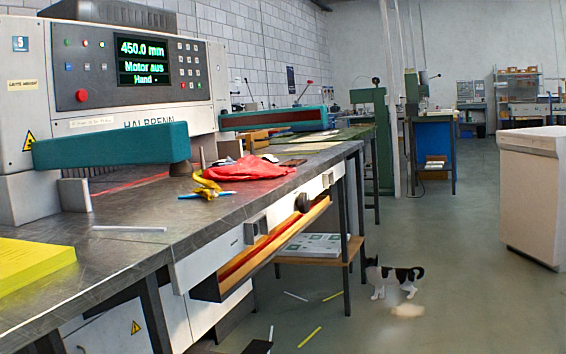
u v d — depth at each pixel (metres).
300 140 2.749
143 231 0.857
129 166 2.159
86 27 1.203
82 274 0.617
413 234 3.355
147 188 1.415
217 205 1.050
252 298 2.242
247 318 2.232
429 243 3.097
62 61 1.121
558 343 1.529
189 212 0.999
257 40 7.180
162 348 0.744
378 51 11.033
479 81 10.149
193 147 2.036
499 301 2.035
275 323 2.152
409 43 10.668
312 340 1.946
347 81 11.532
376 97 4.812
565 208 2.127
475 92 10.249
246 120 1.935
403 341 1.830
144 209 1.076
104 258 0.693
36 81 1.039
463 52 10.163
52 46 1.080
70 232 0.889
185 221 0.915
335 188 3.002
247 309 2.183
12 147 0.969
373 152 3.633
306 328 2.069
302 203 1.324
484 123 10.317
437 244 3.051
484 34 9.842
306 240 2.423
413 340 1.825
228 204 1.050
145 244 0.763
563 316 1.731
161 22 1.639
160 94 1.581
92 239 0.820
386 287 2.443
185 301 1.673
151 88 1.529
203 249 0.854
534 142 2.241
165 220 0.939
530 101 7.265
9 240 0.748
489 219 3.472
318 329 2.037
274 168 1.421
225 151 1.970
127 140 0.871
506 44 9.666
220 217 0.926
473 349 1.656
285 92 8.351
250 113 1.922
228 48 6.225
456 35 10.139
